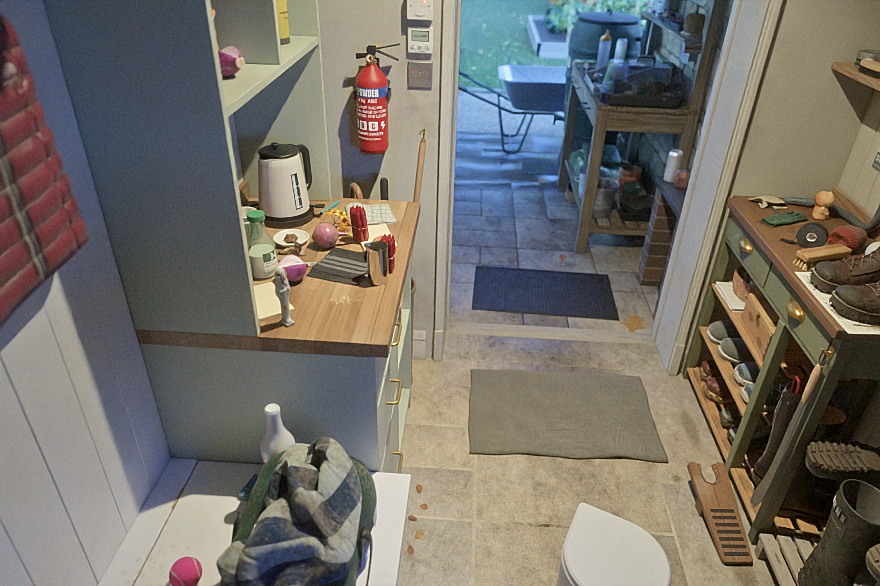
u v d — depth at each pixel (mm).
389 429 1840
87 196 1241
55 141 1137
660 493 2228
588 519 1730
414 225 1965
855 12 2017
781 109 2189
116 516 1414
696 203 2553
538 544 2034
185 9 1079
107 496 1373
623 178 3905
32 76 1069
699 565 1986
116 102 1172
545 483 2251
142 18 1091
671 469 2325
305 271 1639
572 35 4413
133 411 1462
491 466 2312
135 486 1492
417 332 2775
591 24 4269
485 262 3636
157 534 1466
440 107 2256
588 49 4312
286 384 1511
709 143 2449
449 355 2875
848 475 1709
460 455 2354
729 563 1986
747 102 2167
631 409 2585
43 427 1148
